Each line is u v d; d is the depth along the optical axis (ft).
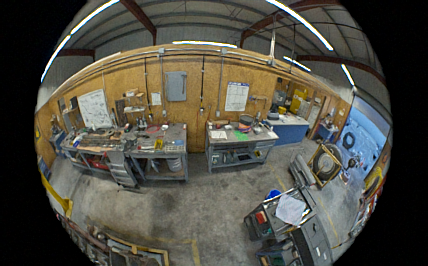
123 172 4.589
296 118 10.276
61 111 3.538
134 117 6.631
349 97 7.829
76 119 4.837
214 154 7.197
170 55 4.980
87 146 4.046
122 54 4.179
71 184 2.815
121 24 6.934
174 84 6.074
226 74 6.356
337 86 10.044
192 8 8.082
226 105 7.502
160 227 3.967
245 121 6.652
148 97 6.174
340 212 2.804
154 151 4.985
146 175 6.084
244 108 7.865
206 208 5.444
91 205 2.960
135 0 3.395
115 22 5.516
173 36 13.544
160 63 5.249
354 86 5.711
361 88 4.329
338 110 10.784
